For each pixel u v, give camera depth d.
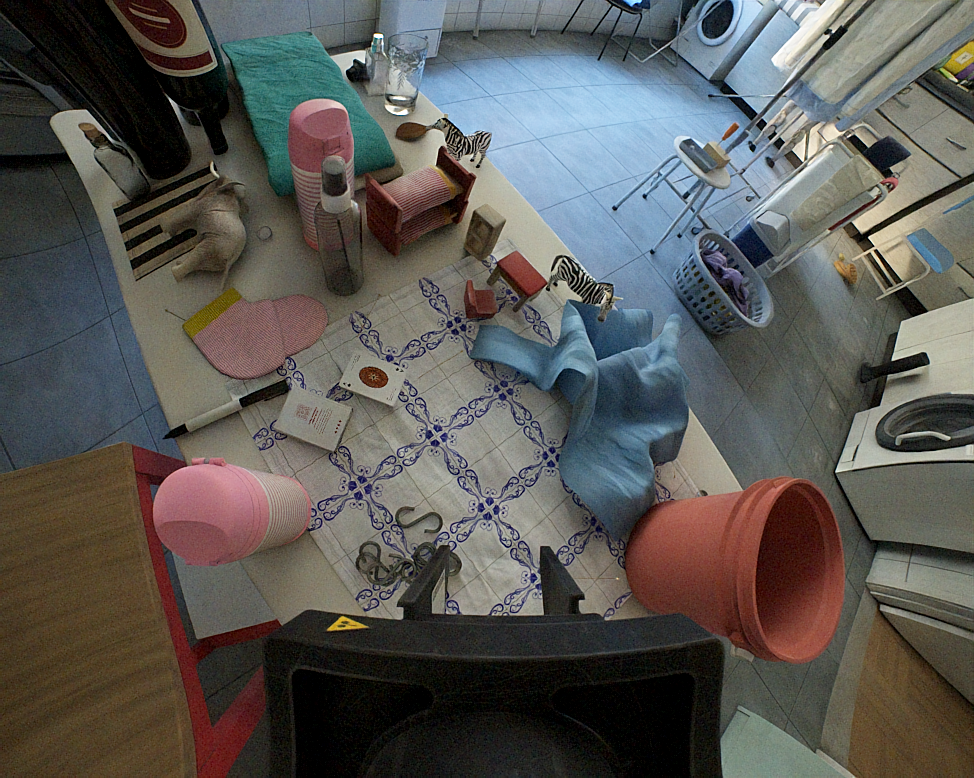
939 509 1.268
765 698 1.148
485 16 2.046
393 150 0.554
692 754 0.057
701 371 1.561
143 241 0.402
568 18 2.386
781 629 0.291
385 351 0.444
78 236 1.038
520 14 2.157
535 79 2.030
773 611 0.321
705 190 2.102
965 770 1.281
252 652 0.838
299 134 0.303
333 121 0.311
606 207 1.741
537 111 1.891
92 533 0.271
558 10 2.265
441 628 0.079
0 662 0.234
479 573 0.391
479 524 0.408
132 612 0.261
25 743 0.226
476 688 0.063
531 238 0.562
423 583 0.108
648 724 0.070
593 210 1.706
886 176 1.504
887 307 2.613
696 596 0.310
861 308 2.392
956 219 2.298
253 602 0.697
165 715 0.244
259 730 0.768
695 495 0.492
